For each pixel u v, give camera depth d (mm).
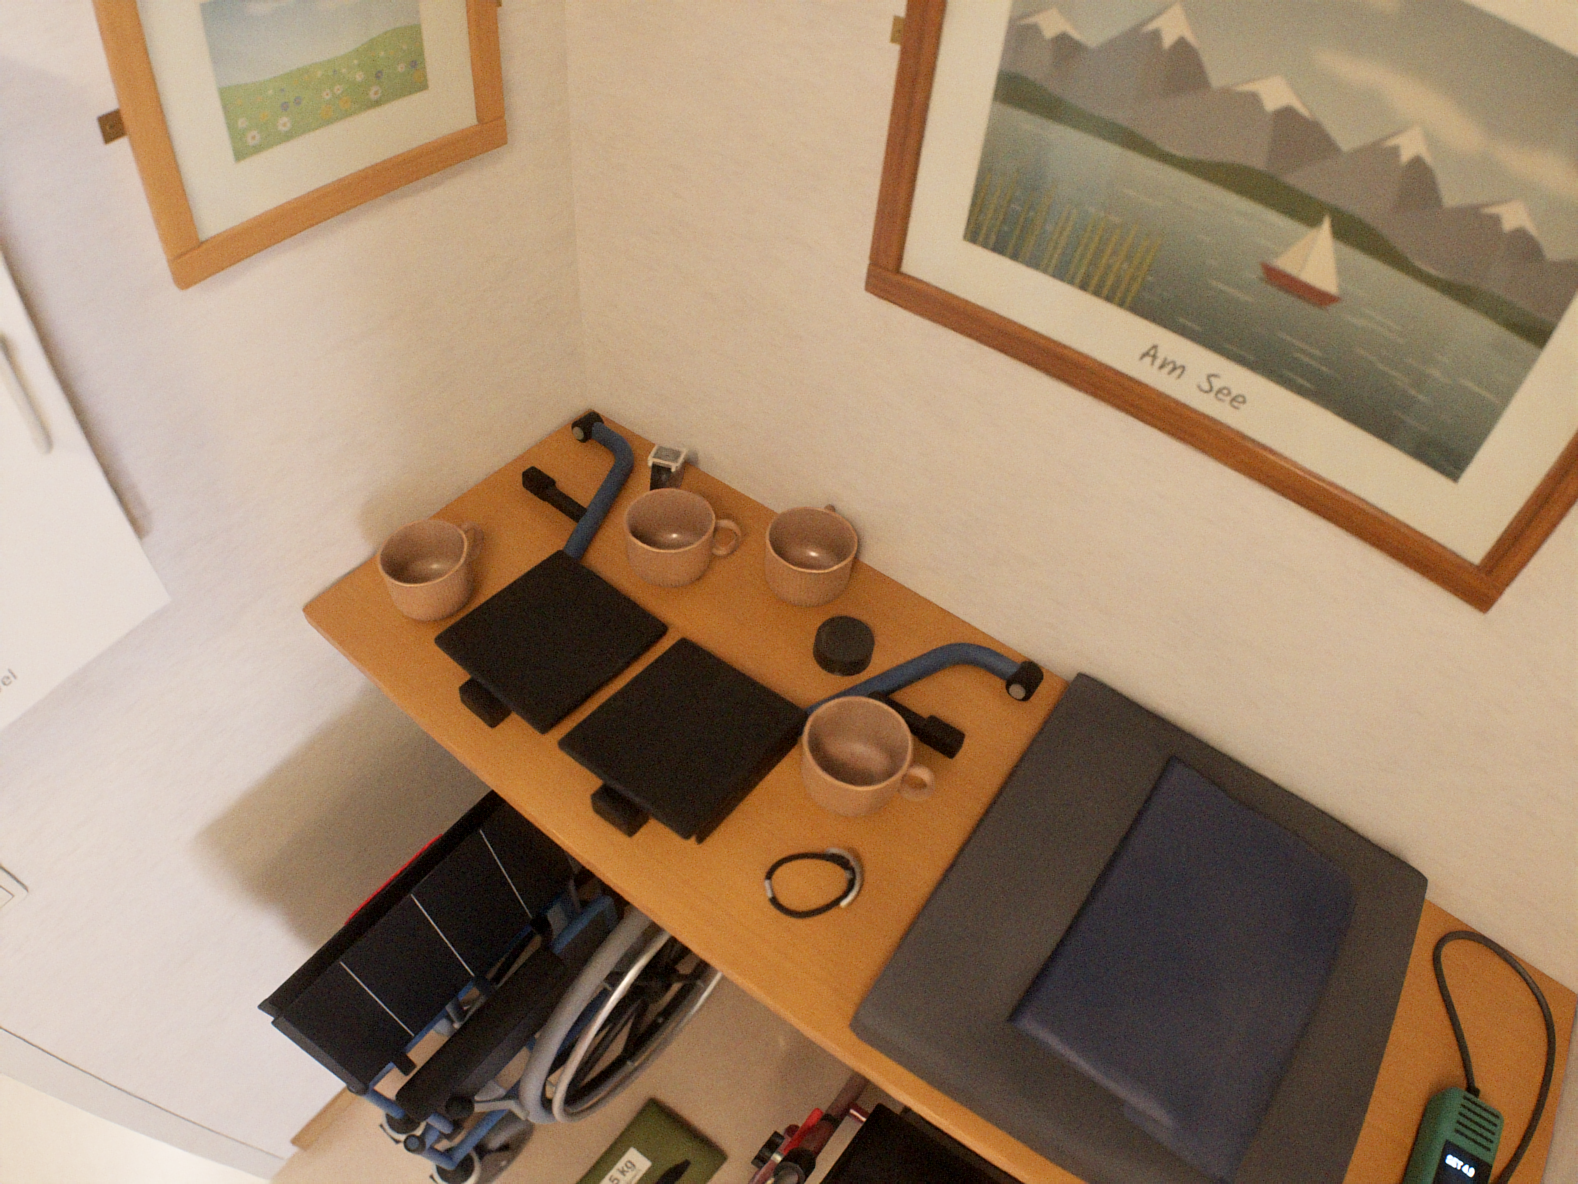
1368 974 652
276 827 1016
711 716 807
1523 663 582
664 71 751
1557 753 597
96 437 610
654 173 835
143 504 677
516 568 950
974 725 866
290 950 1148
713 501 1038
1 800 660
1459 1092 598
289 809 1023
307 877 1112
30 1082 795
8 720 550
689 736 789
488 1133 1335
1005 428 777
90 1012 854
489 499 1014
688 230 856
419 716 821
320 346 758
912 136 638
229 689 858
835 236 760
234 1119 1201
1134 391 658
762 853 764
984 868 704
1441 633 618
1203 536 714
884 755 816
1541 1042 661
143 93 490
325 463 833
